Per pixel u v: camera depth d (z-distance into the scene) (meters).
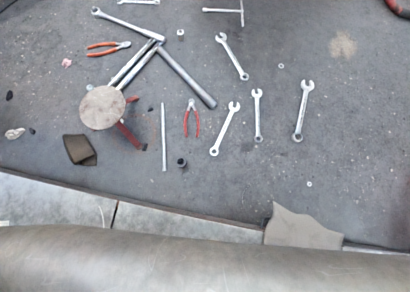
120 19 0.833
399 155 0.673
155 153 0.677
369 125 0.703
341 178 0.653
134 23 0.827
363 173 0.657
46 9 0.854
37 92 0.741
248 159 0.671
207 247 0.193
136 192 0.643
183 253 0.185
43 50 0.793
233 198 0.637
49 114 0.717
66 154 0.676
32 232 0.226
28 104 0.728
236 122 0.706
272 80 0.752
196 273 0.166
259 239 0.469
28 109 0.722
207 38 0.804
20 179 0.507
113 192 0.643
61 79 0.756
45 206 0.489
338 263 0.163
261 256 0.177
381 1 0.867
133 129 0.700
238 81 0.750
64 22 0.832
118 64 0.772
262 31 0.815
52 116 0.714
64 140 0.642
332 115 0.714
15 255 0.201
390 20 0.837
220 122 0.706
